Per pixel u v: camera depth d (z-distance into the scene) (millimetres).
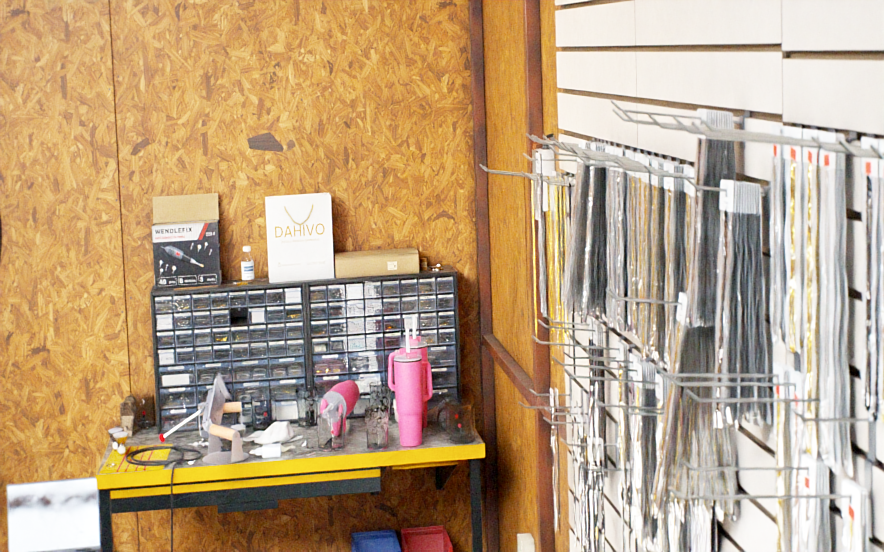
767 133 2138
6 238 5209
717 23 2476
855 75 1917
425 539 5442
